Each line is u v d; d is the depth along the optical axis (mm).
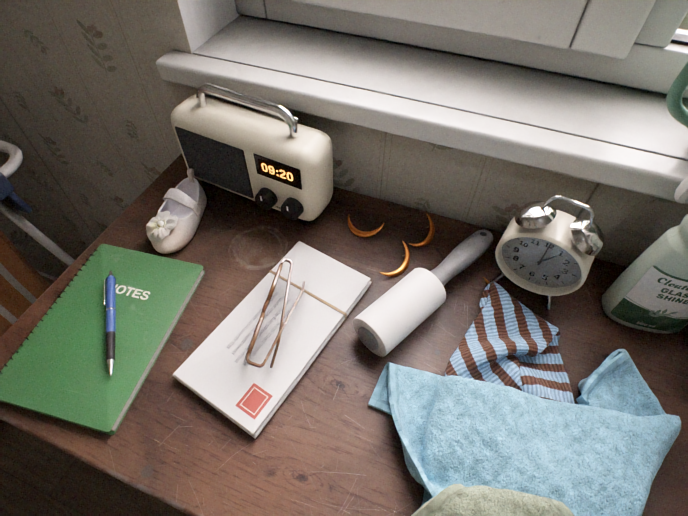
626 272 472
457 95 516
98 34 616
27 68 733
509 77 544
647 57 493
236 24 635
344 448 413
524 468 367
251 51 582
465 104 504
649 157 445
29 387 436
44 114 818
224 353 461
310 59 569
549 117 489
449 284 536
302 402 441
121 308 496
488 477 371
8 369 448
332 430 424
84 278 523
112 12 578
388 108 497
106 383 440
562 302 520
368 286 525
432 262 557
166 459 406
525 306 497
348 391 449
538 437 385
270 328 480
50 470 1172
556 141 461
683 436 421
